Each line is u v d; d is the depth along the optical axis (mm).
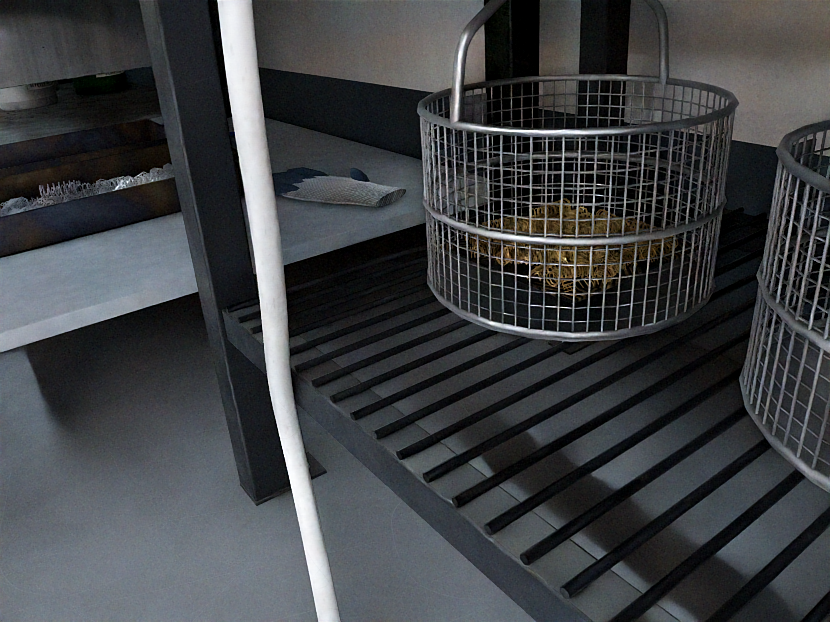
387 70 1279
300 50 1524
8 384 923
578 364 462
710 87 534
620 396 809
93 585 598
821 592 541
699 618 529
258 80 348
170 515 674
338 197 929
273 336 438
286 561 612
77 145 1327
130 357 971
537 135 430
